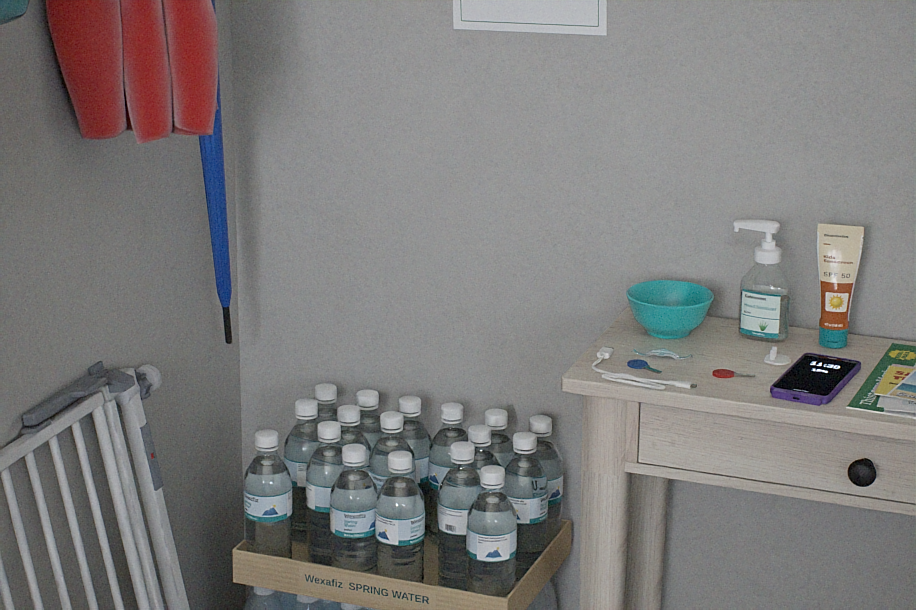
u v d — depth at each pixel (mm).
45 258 2510
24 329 2484
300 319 3005
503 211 2839
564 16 2723
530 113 2782
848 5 2587
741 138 2687
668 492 2876
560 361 2876
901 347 2637
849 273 2612
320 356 3012
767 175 2690
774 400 2459
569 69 2744
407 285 2926
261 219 2979
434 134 2842
